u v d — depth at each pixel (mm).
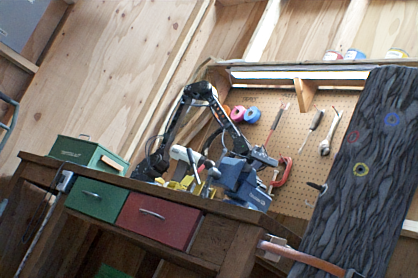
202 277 2874
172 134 2744
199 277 2888
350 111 2609
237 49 3612
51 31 3380
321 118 2708
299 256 1650
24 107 3234
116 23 3629
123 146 3716
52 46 3299
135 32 3715
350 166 1690
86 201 2493
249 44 3391
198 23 3959
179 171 2602
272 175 2746
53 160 2865
